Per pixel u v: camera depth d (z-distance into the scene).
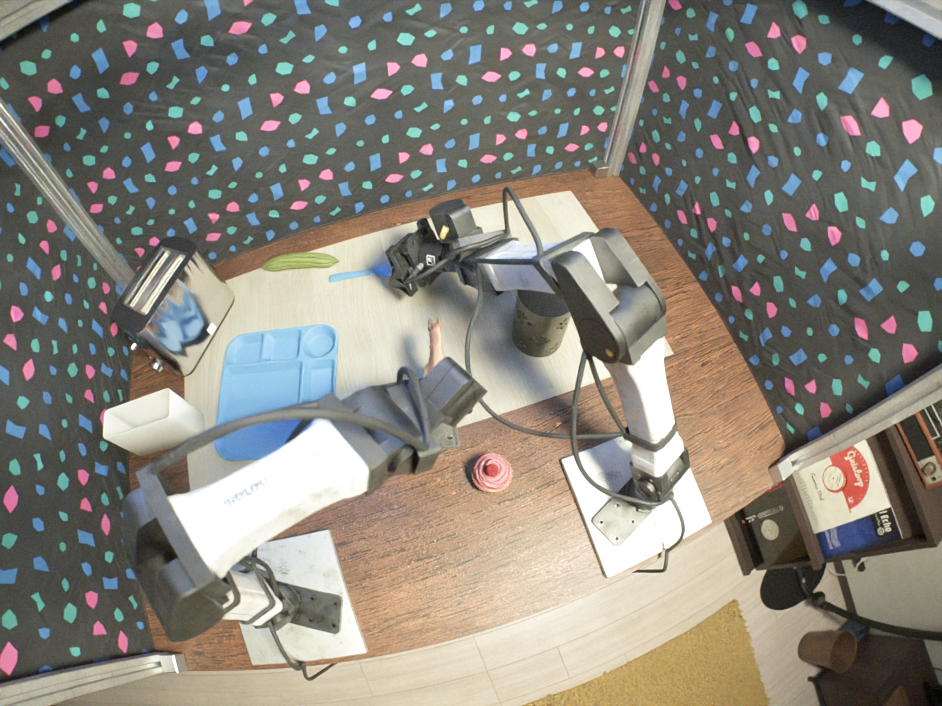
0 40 0.234
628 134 0.926
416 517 0.650
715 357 0.791
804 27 0.343
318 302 0.847
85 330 0.601
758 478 0.664
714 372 0.775
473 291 0.859
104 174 0.550
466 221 0.620
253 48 0.511
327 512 0.648
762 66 0.462
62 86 0.361
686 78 0.655
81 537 0.433
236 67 0.528
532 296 0.683
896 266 0.362
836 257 0.478
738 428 0.715
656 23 0.631
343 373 0.770
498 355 0.790
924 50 0.205
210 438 0.222
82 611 0.359
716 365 0.782
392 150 0.835
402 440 0.315
